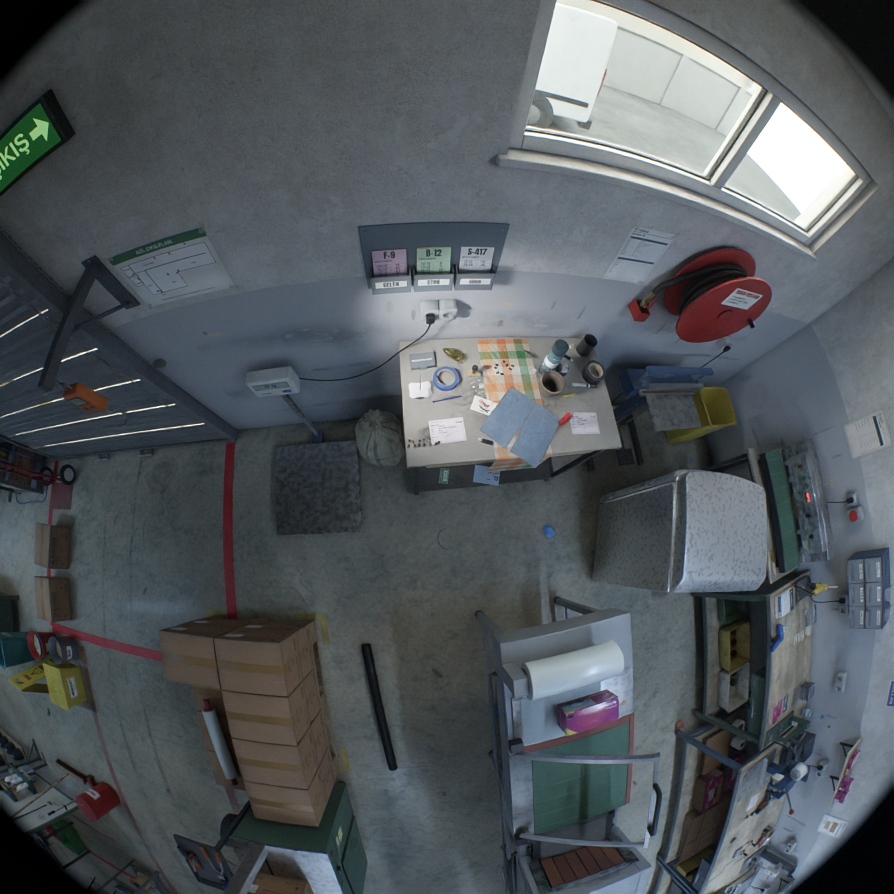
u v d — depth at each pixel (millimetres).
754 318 1099
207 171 593
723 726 1461
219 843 828
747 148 545
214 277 964
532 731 1160
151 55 241
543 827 973
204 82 367
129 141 412
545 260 1111
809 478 1356
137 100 326
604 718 1088
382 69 453
